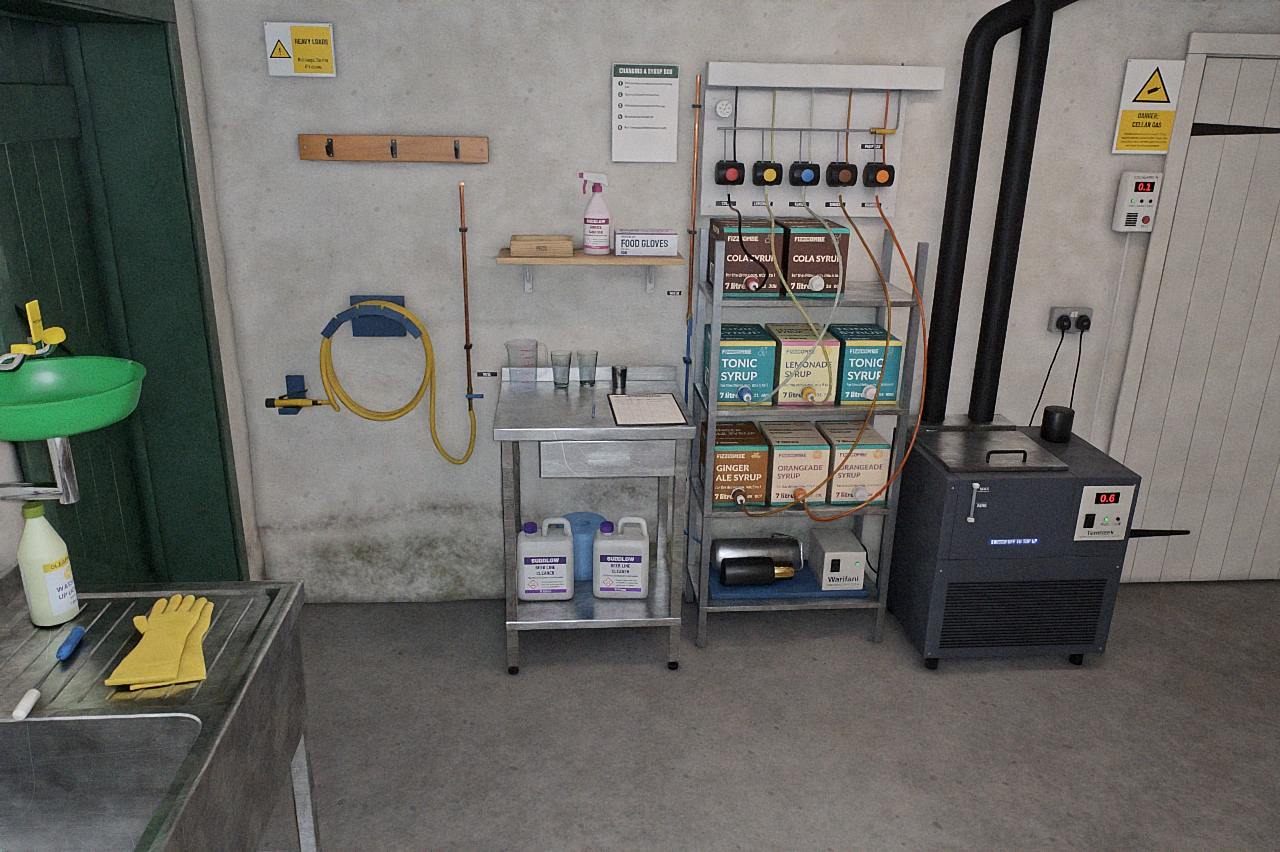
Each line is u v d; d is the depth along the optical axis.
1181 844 2.482
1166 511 3.734
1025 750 2.833
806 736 2.879
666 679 3.149
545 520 3.184
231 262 3.135
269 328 3.212
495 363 3.324
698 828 2.505
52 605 1.743
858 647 3.357
